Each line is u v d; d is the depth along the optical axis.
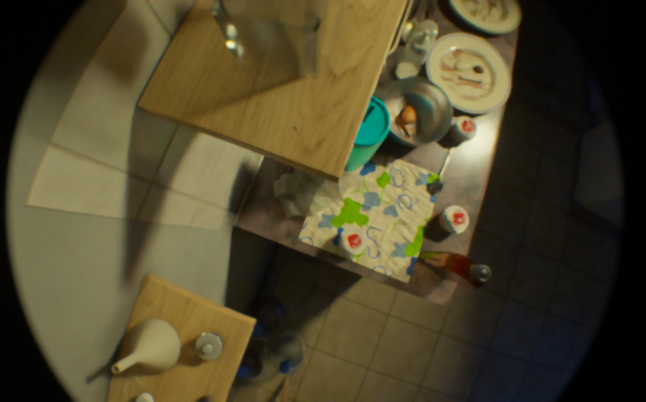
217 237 0.622
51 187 0.196
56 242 0.216
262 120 0.250
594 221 1.563
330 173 0.243
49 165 0.187
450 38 0.728
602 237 1.548
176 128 0.340
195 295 0.388
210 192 0.503
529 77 1.697
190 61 0.260
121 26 0.202
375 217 0.687
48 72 0.155
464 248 0.674
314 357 1.491
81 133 0.208
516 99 1.676
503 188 1.600
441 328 1.501
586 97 1.680
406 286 0.665
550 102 1.673
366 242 0.679
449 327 1.501
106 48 0.198
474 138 0.711
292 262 1.365
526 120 1.656
